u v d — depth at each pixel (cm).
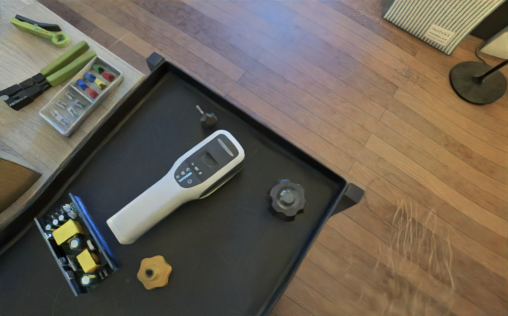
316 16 163.3
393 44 159.3
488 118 145.8
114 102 57.2
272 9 163.6
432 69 154.9
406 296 115.4
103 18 157.7
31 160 52.5
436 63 156.6
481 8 140.0
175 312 40.8
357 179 131.7
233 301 41.7
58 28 62.0
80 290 41.1
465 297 116.3
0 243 41.8
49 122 52.9
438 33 152.5
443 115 145.2
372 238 123.1
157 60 50.7
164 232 44.5
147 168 47.8
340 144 137.2
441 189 131.7
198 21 158.5
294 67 150.7
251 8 163.2
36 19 63.6
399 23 161.5
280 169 48.7
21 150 53.1
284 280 42.1
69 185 46.3
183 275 42.6
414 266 119.6
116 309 40.5
